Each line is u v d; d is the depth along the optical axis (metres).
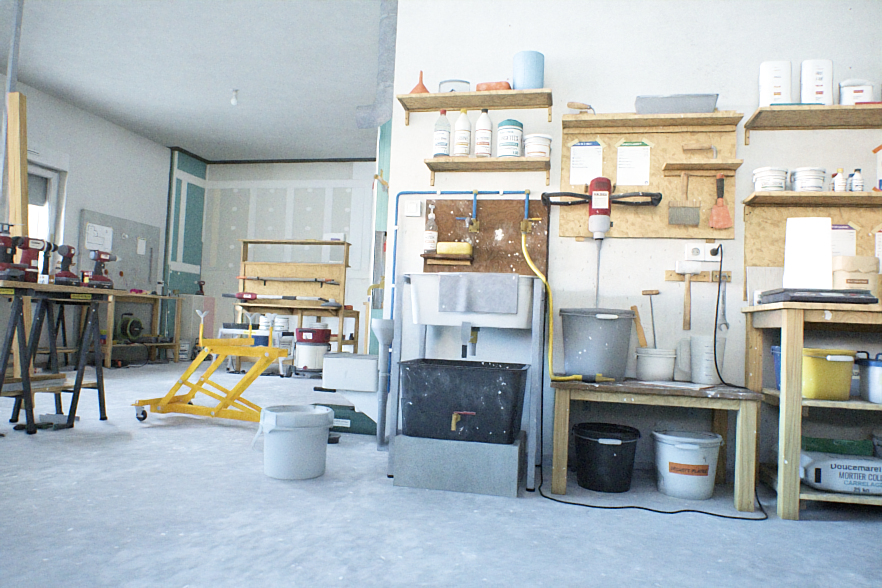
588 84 3.065
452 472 2.476
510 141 2.987
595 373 2.669
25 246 3.183
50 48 5.400
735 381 2.852
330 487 2.456
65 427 3.338
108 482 2.368
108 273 7.478
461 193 3.155
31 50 5.454
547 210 2.777
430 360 2.934
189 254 9.069
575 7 3.098
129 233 7.813
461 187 3.174
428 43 3.252
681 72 2.973
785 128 2.839
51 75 6.037
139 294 7.371
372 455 3.077
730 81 2.923
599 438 2.547
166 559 1.657
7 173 4.089
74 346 7.020
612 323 2.657
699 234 2.885
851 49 2.817
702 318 2.897
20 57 5.616
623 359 2.703
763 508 2.399
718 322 2.881
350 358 3.645
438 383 2.504
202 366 7.762
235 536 1.859
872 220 2.752
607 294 2.994
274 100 6.532
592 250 3.020
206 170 9.411
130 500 2.158
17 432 3.205
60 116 6.761
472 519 2.129
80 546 1.714
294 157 8.844
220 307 9.265
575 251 3.037
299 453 2.548
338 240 7.133
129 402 4.453
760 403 2.753
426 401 2.516
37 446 2.910
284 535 1.889
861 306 2.221
